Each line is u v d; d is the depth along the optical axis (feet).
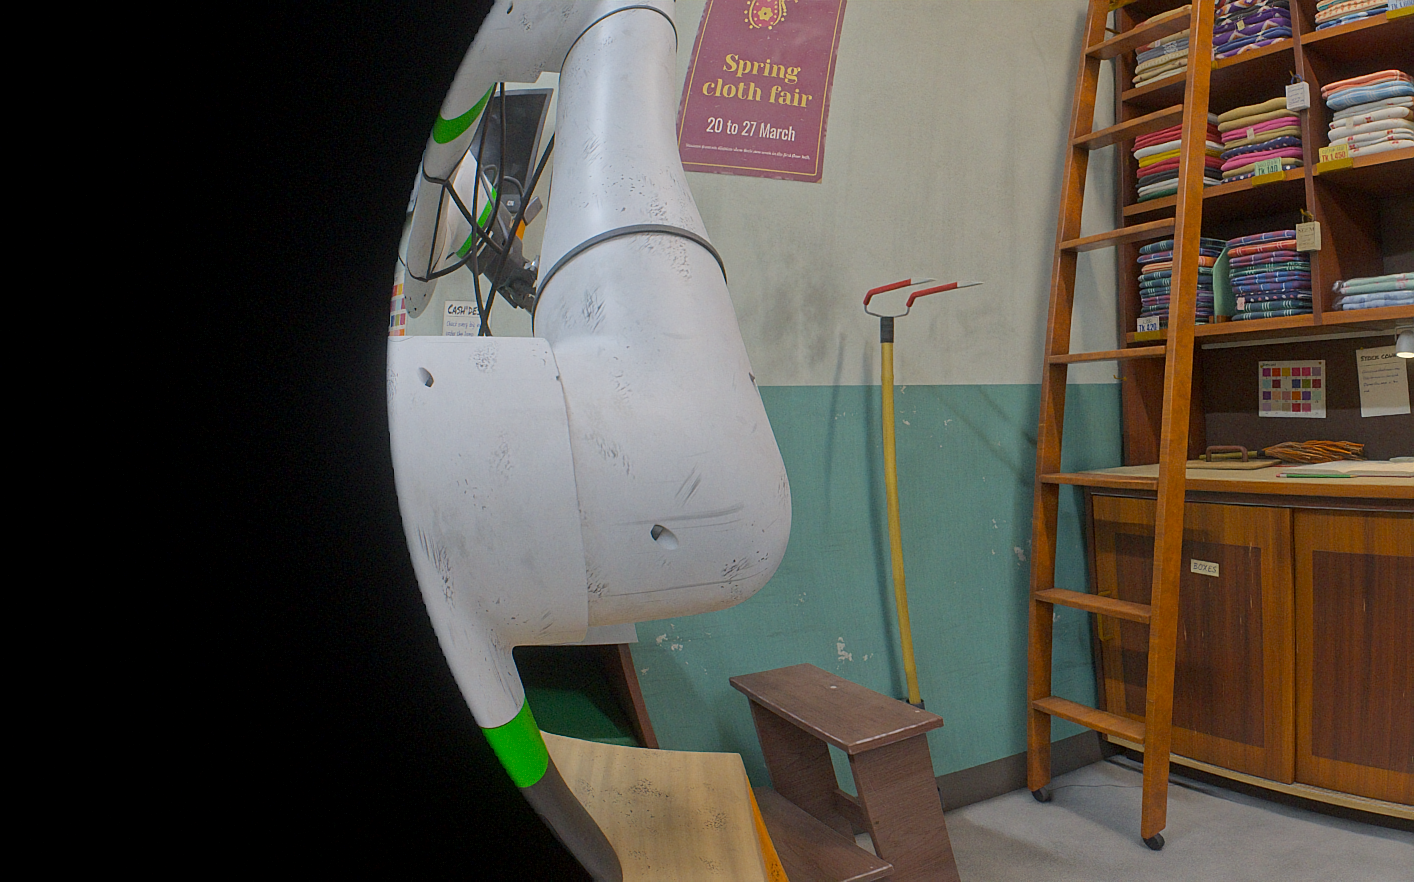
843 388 5.221
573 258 0.938
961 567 5.841
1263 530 5.617
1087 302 6.909
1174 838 5.172
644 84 1.201
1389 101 5.584
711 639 4.280
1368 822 5.204
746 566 0.978
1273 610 5.558
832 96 5.127
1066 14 6.794
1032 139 6.511
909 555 5.519
